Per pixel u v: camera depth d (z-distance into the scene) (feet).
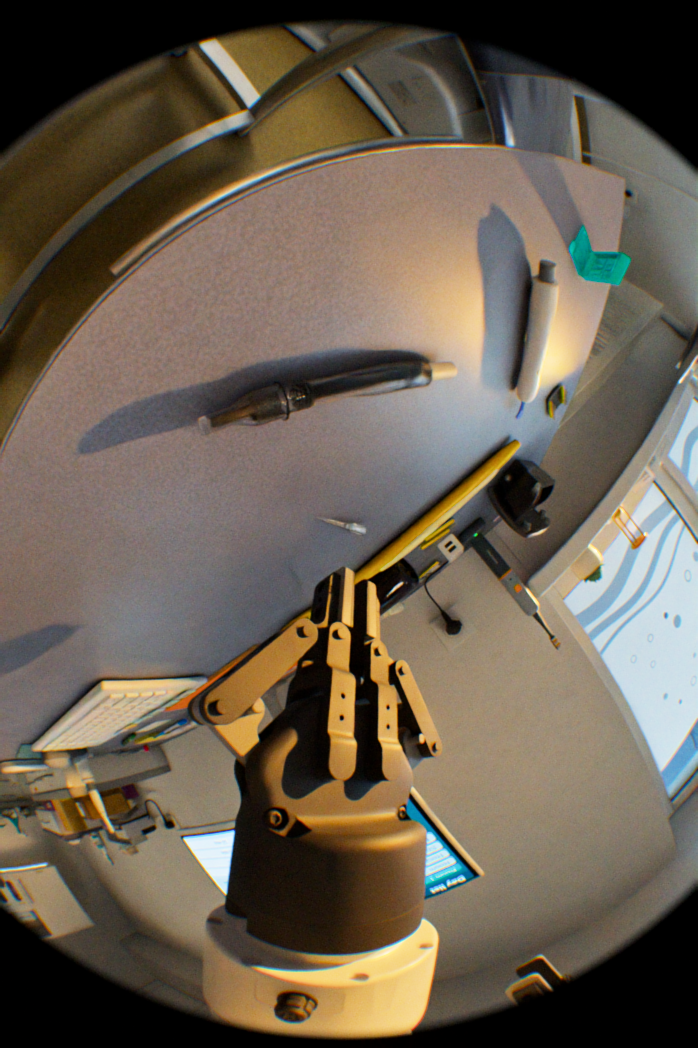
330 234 0.187
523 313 0.398
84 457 0.224
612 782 1.015
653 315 1.483
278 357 0.281
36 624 0.308
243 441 0.346
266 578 0.664
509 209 0.194
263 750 0.247
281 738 0.266
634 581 2.061
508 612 1.921
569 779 1.226
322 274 0.222
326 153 0.216
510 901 0.749
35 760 0.798
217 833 1.045
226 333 0.228
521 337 0.458
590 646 2.029
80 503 0.254
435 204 0.181
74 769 1.298
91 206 0.460
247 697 0.266
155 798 2.207
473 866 0.706
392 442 0.525
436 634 2.033
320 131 0.750
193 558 0.459
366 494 0.622
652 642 1.750
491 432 0.738
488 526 1.948
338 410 0.393
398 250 0.227
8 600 0.239
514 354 0.495
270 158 0.894
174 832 1.960
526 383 0.547
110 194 0.472
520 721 1.599
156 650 0.631
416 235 0.214
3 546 0.197
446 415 0.550
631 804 0.783
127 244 0.997
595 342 1.723
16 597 0.249
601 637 2.061
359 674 0.461
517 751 1.512
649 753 1.212
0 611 0.234
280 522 0.527
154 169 0.489
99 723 0.719
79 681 0.515
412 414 0.490
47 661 0.382
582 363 0.736
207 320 0.207
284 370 0.298
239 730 0.256
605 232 0.232
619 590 2.115
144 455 0.274
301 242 0.184
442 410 0.528
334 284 0.238
